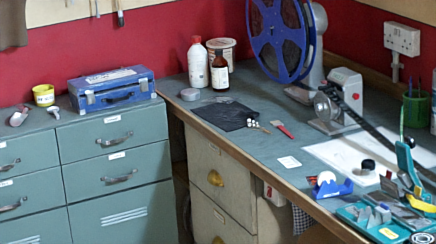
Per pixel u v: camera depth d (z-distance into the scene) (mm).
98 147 2827
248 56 3261
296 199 2192
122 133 2841
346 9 2896
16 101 2980
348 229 1973
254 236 2573
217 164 2698
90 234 2939
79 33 2974
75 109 2858
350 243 1975
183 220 3373
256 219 2551
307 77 2768
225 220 2748
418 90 2480
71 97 2868
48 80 2996
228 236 2756
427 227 1887
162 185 2974
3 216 2790
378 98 2738
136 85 2863
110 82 2815
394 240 1863
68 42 2971
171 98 2932
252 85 2973
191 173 2940
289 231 2613
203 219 2937
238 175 2562
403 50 2586
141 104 2849
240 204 2600
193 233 3292
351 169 2269
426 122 2506
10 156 2722
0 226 2800
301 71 2797
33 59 2947
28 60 2941
